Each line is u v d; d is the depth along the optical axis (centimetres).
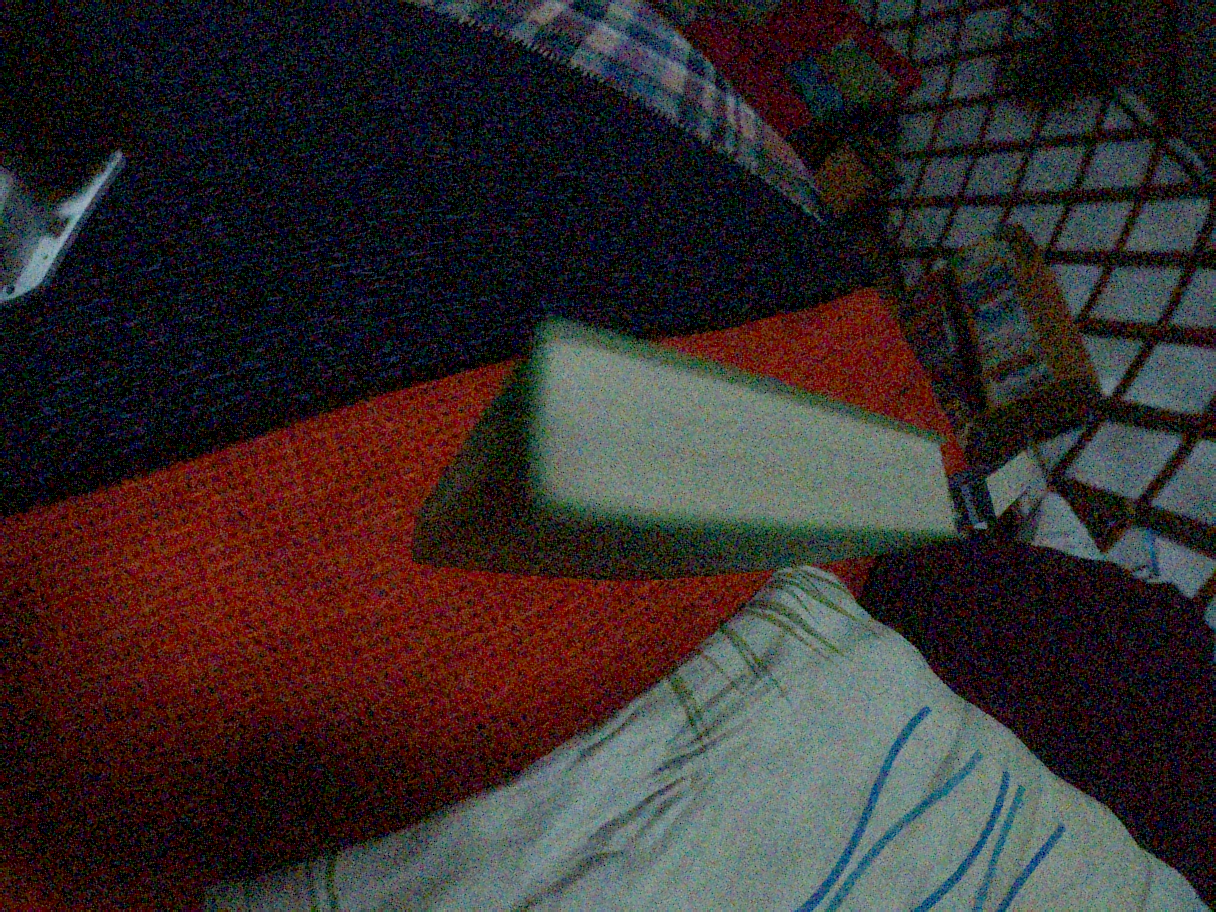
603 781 17.1
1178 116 63.5
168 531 23.0
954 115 178.6
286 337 28.5
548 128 48.2
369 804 20.4
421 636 25.5
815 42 185.6
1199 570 40.4
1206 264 59.5
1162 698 12.2
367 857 16.1
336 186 35.2
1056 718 16.0
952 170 182.7
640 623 30.4
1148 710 12.4
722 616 32.8
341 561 26.0
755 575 35.3
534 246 39.8
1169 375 67.7
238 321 27.9
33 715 14.8
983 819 10.3
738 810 14.6
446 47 49.3
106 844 13.3
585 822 15.5
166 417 23.7
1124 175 92.2
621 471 8.1
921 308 161.4
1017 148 144.4
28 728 14.2
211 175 31.4
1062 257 116.7
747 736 17.2
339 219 34.0
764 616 23.5
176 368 24.9
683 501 8.3
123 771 16.1
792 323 52.1
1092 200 107.4
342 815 19.6
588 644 28.6
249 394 26.2
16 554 17.9
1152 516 56.5
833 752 15.3
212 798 17.6
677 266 45.3
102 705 17.3
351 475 28.2
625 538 9.3
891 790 13.0
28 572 18.0
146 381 23.9
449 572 27.6
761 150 66.6
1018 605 24.6
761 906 10.8
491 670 26.0
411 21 49.8
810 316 54.4
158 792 16.4
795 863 11.9
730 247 50.8
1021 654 20.9
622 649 29.2
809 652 20.1
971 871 8.9
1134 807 8.6
